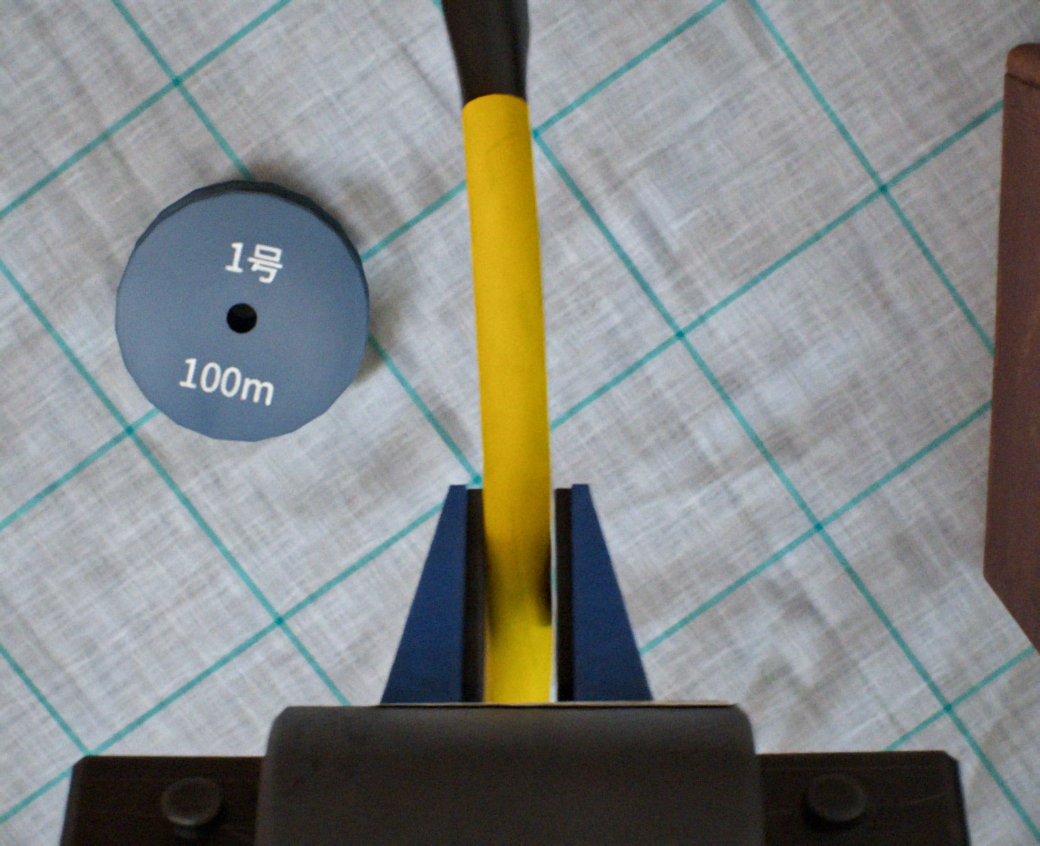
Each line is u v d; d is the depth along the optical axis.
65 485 0.771
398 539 0.782
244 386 0.745
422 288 0.764
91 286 0.757
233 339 0.742
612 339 0.771
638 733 0.233
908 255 0.770
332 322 0.742
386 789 0.227
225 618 0.784
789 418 0.780
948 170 0.765
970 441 0.785
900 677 0.803
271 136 0.750
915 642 0.800
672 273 0.767
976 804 0.815
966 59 0.757
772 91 0.756
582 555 0.301
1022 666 0.804
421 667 0.286
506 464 0.299
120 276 0.757
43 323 0.759
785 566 0.791
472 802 0.226
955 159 0.764
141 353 0.741
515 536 0.302
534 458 0.299
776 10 0.750
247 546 0.779
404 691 0.282
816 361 0.776
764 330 0.773
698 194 0.762
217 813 0.247
